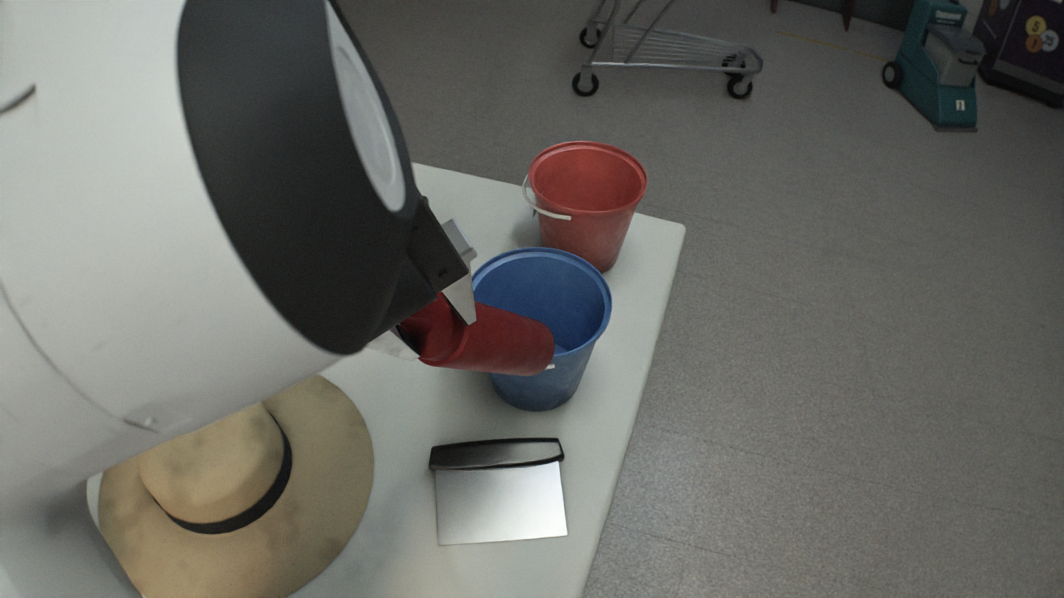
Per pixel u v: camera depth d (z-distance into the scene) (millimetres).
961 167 2623
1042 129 3007
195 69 91
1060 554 1318
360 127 128
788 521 1460
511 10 3566
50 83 89
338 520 704
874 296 2013
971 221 2335
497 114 2720
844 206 2354
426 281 304
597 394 853
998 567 1321
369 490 739
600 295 785
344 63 132
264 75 98
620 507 1494
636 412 840
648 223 1104
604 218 892
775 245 2177
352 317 121
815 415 1682
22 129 88
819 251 2163
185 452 641
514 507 728
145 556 642
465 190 1155
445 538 701
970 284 2068
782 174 2483
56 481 118
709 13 3671
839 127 2783
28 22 90
